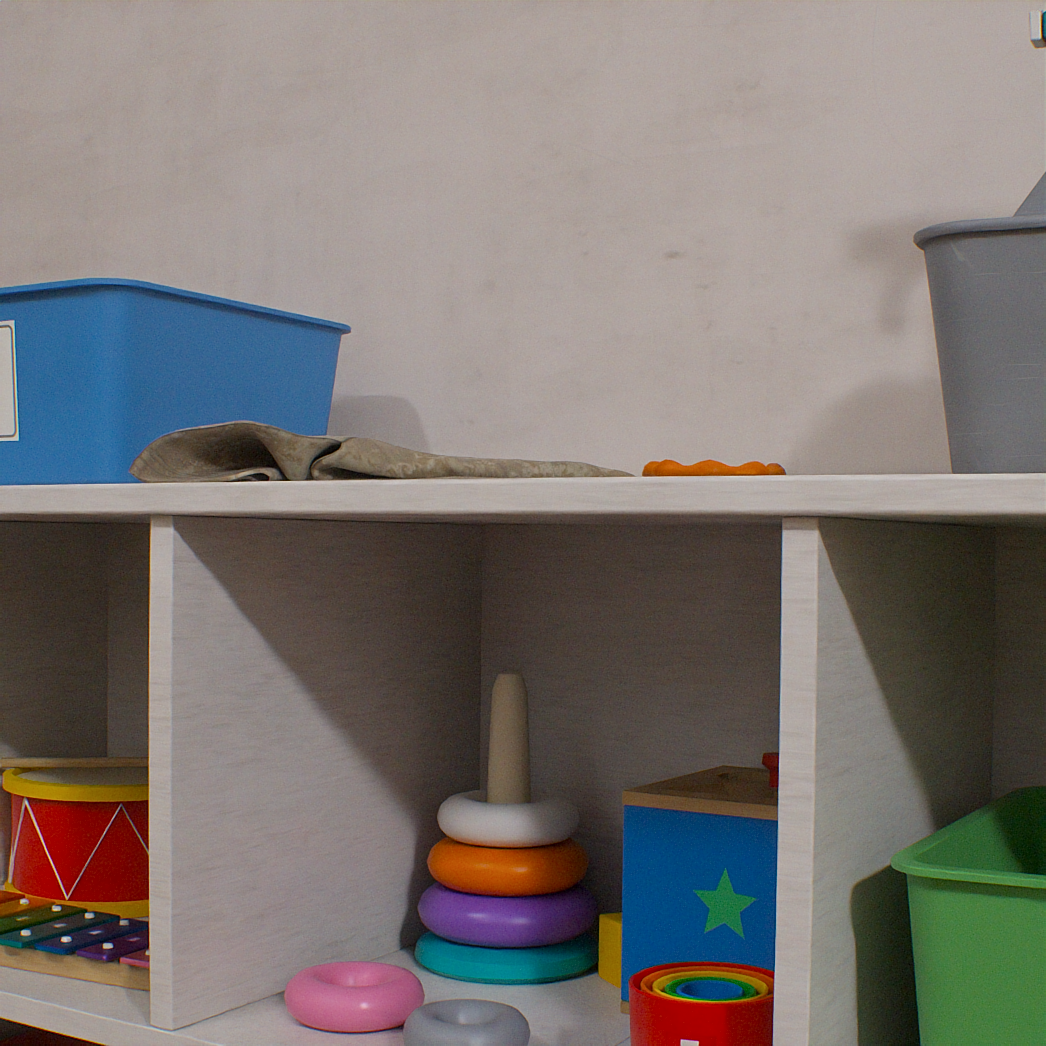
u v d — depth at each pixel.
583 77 1.219
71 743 1.378
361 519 1.028
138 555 1.400
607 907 1.171
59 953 1.019
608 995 1.022
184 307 1.064
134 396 1.030
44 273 1.501
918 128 1.090
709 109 1.167
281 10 1.365
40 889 1.212
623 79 1.202
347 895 1.076
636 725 1.161
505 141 1.252
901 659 0.852
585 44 1.218
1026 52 1.052
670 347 1.181
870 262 1.106
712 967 0.863
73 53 1.490
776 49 1.142
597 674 1.177
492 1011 0.908
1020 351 0.731
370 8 1.319
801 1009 0.735
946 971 0.729
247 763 0.986
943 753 0.928
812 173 1.128
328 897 1.058
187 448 0.972
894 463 1.096
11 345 1.046
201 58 1.409
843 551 0.767
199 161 1.408
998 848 0.888
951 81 1.078
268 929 1.003
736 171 1.156
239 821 0.979
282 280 1.359
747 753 1.119
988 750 1.023
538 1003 1.002
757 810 0.934
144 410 1.040
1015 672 1.028
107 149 1.464
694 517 0.819
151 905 0.932
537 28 1.240
